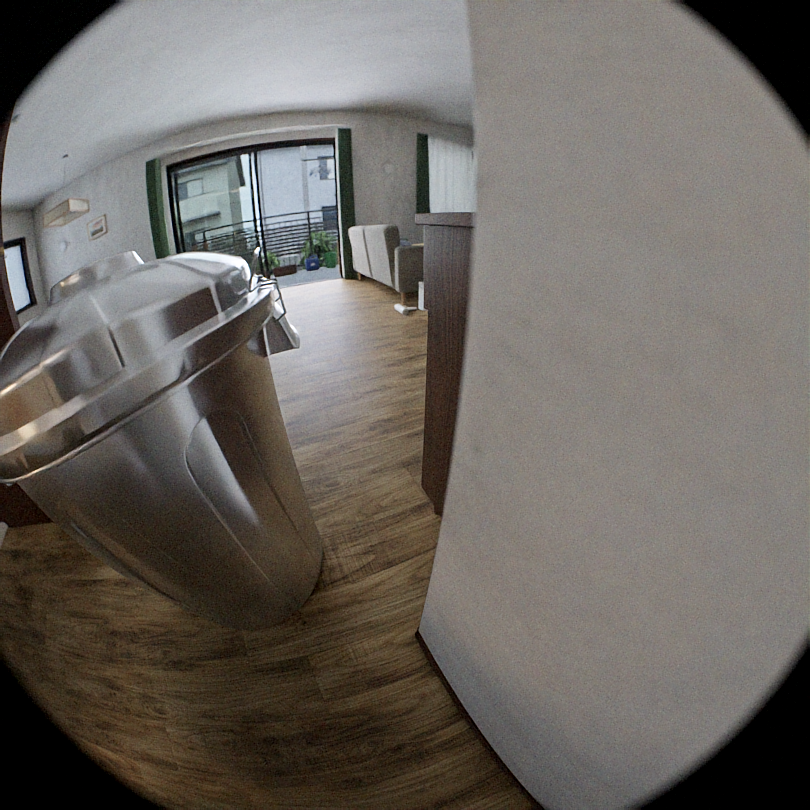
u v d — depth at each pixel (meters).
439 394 0.522
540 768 0.082
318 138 2.530
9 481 0.068
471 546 0.151
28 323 0.116
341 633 0.489
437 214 0.356
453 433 0.507
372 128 2.688
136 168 1.672
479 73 0.051
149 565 0.217
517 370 0.089
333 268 4.664
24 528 0.380
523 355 0.085
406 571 0.631
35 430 0.087
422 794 0.142
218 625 0.453
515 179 0.063
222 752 0.161
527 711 0.110
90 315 0.130
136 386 0.151
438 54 1.200
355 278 3.706
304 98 1.887
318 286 3.392
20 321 1.161
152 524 0.202
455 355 0.438
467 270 0.352
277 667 0.396
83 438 0.119
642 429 0.051
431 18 0.721
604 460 0.063
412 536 0.719
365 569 0.636
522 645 0.112
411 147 3.016
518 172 0.061
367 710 0.332
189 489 0.233
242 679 0.350
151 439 0.187
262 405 0.347
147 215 2.089
